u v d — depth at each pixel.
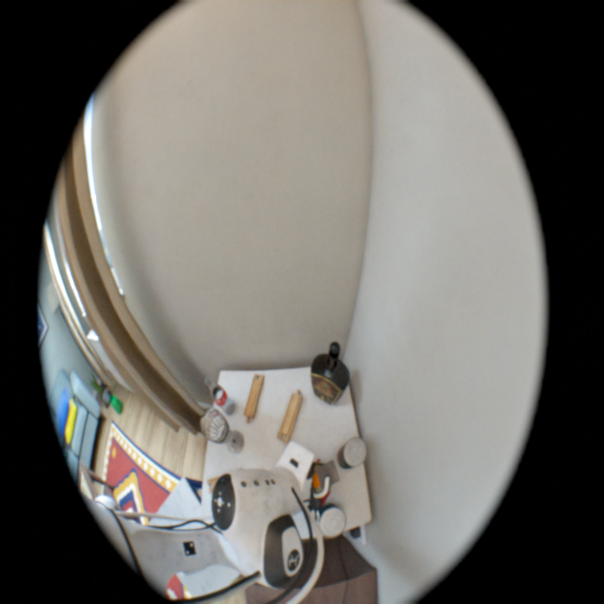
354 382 0.498
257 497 0.127
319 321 0.507
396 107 0.124
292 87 0.176
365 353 0.410
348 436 0.399
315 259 0.391
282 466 0.226
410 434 0.180
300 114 0.211
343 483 0.305
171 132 0.176
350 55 0.115
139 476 0.396
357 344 0.472
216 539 0.093
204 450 0.735
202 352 0.577
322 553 0.066
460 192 0.074
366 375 0.400
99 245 0.138
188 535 0.067
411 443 0.171
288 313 0.482
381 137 0.198
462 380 0.090
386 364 0.293
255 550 0.076
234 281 0.411
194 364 0.629
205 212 0.304
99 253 0.144
